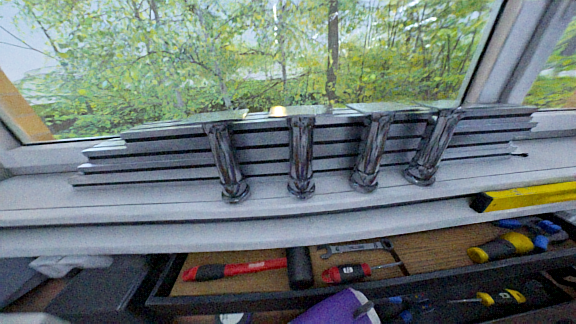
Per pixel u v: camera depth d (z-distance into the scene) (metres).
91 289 0.272
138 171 0.343
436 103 0.269
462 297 0.367
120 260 0.429
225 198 0.308
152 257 0.401
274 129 0.316
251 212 0.306
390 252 0.383
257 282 0.325
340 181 0.361
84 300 0.256
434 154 0.292
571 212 0.395
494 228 0.391
